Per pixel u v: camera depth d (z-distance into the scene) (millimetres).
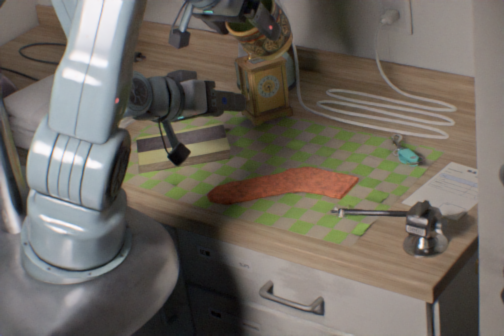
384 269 1593
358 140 1935
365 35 2109
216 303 1851
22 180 1548
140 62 2353
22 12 2604
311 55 2182
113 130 1349
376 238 1665
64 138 1340
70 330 1378
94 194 1342
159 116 1595
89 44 1301
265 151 1941
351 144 1926
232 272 1786
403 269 1587
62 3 1514
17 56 2477
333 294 1669
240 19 1656
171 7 2381
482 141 1282
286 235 1703
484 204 1325
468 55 1990
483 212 1332
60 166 1338
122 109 1357
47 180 1355
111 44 1297
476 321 1720
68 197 1363
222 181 1868
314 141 1952
